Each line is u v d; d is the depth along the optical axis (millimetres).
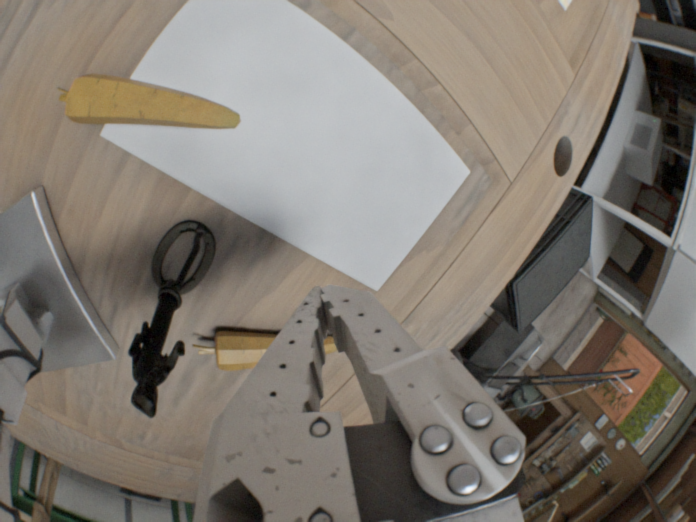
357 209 217
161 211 168
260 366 76
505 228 274
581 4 159
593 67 207
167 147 149
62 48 74
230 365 211
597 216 1330
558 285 1058
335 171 197
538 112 216
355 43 155
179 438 287
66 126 108
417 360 61
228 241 197
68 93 81
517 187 252
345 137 187
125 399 230
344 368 304
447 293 288
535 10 154
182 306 207
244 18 123
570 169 273
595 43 187
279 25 133
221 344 209
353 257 237
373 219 226
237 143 165
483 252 278
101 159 133
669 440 1000
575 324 2744
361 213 220
